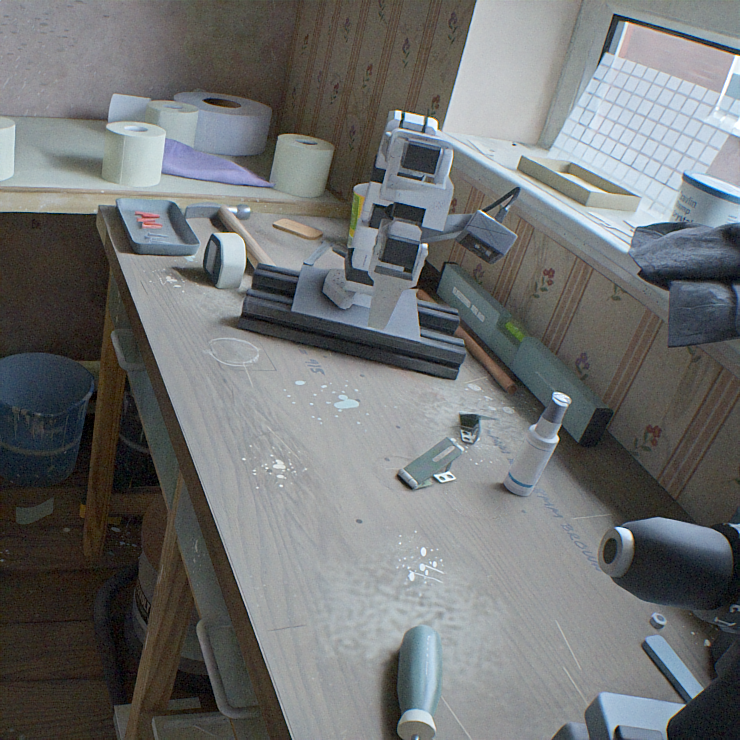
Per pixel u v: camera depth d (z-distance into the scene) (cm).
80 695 142.7
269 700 53.4
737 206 76.4
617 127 100.6
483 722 50.8
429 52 118.8
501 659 55.6
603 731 42.4
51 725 136.9
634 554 33.0
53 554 172.5
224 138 160.7
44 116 179.7
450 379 90.5
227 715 62.3
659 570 32.3
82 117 181.0
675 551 32.1
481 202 108.5
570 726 46.2
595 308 86.8
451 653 55.9
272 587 60.3
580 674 54.7
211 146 161.7
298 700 51.7
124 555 174.1
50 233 198.4
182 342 91.6
